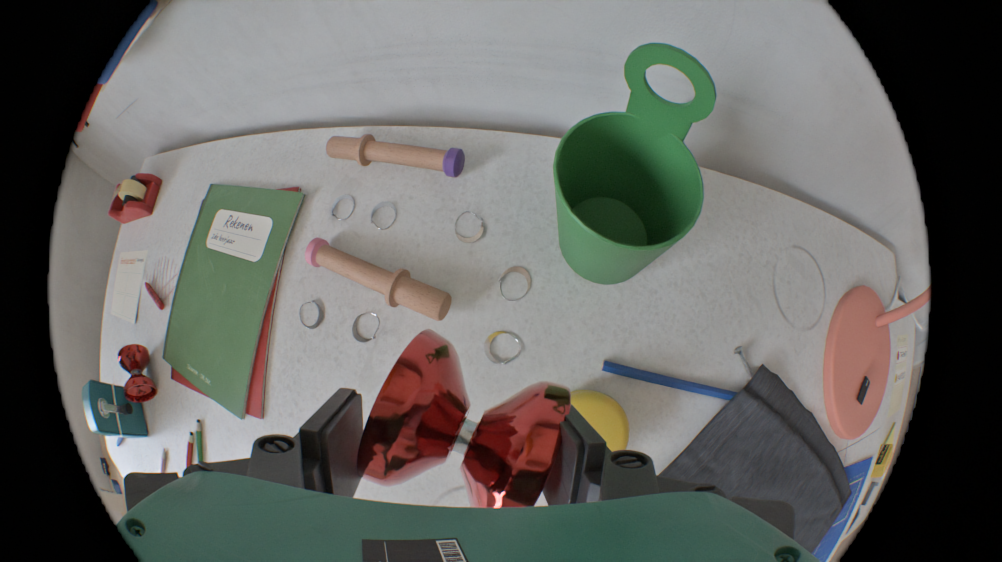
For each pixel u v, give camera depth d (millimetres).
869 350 186
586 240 180
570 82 244
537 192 277
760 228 246
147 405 292
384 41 227
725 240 249
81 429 394
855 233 226
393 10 195
